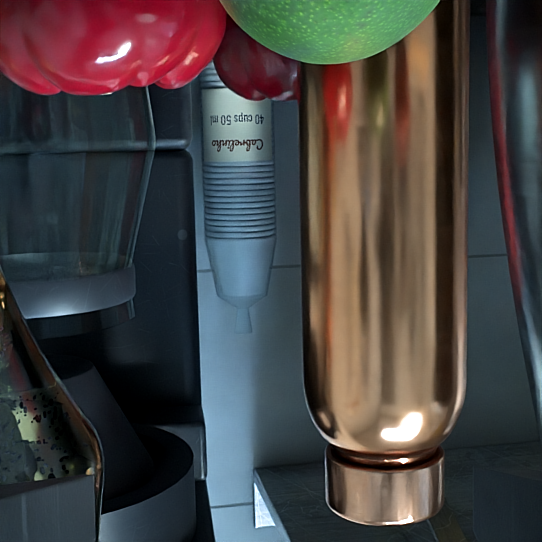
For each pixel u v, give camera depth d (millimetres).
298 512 688
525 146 457
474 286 800
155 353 603
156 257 594
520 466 769
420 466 411
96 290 456
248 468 782
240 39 446
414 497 411
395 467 411
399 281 384
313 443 791
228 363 765
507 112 465
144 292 596
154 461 524
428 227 384
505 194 482
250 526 790
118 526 444
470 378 811
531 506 118
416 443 402
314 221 398
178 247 595
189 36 320
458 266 398
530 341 489
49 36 303
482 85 775
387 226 381
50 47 305
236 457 778
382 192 379
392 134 375
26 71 318
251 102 645
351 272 388
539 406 498
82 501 136
